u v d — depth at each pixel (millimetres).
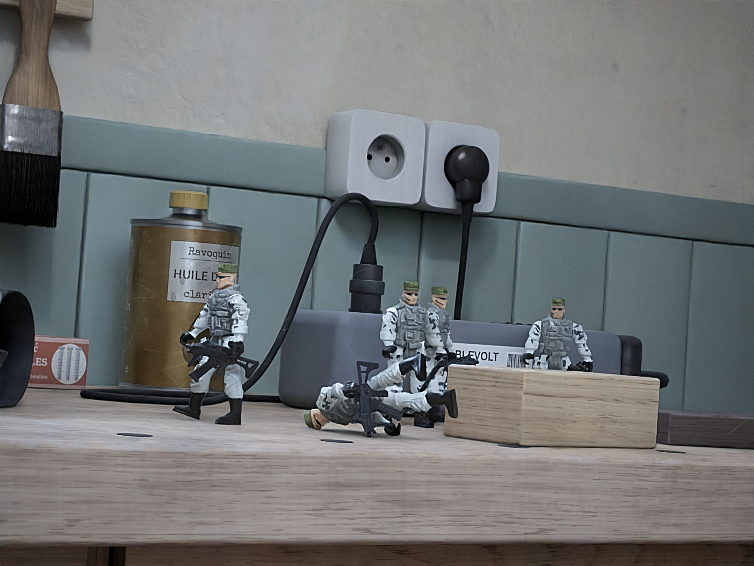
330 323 1249
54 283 1438
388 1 1612
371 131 1547
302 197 1559
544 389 1026
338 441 944
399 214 1610
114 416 1034
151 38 1489
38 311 1432
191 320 1378
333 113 1572
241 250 1527
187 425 996
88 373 1454
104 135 1459
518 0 1690
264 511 865
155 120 1491
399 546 971
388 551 968
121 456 825
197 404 1053
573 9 1722
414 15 1628
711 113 1815
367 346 1248
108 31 1469
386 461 901
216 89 1521
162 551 897
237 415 1032
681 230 1786
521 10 1691
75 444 814
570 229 1713
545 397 1027
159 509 835
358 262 1588
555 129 1713
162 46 1494
